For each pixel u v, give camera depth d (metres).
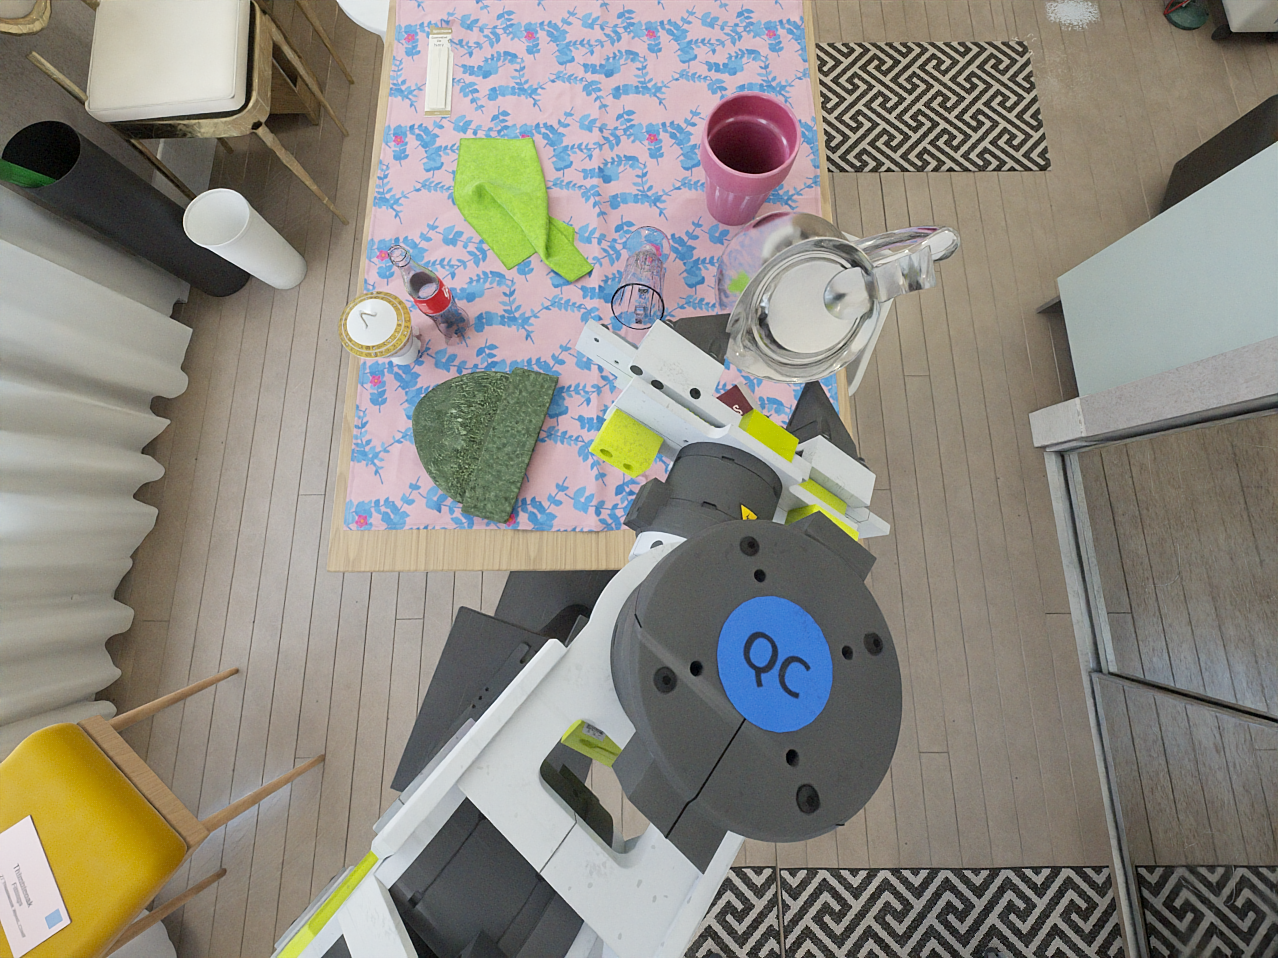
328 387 1.462
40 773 0.846
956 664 1.311
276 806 1.247
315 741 1.276
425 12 0.786
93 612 1.210
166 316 1.375
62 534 1.147
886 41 1.704
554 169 0.730
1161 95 1.659
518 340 0.677
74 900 0.809
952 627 1.329
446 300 0.594
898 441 1.429
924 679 1.304
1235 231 1.004
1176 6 1.689
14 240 1.106
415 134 0.742
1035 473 1.410
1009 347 1.485
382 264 0.700
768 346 0.261
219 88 1.117
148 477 1.338
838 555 0.102
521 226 0.697
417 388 0.664
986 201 1.582
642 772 0.079
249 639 1.325
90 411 1.210
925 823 1.238
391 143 0.739
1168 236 1.130
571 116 0.748
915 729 1.280
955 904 1.199
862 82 1.665
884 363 1.475
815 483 0.228
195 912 1.202
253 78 1.171
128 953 1.086
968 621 1.332
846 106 1.647
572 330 0.680
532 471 0.642
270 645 1.322
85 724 0.942
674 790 0.078
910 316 1.504
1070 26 1.715
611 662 0.125
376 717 1.287
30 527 1.076
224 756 1.270
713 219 0.713
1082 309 1.349
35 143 1.103
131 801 0.877
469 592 1.348
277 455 1.423
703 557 0.094
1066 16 1.722
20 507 1.048
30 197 1.133
